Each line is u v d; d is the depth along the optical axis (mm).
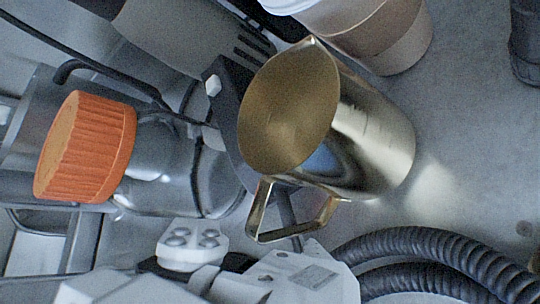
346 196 182
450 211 179
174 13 235
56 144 209
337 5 151
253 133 176
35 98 310
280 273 85
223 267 93
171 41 245
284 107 197
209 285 79
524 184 159
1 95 502
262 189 150
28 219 809
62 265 511
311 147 226
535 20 115
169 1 231
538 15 112
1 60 437
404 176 187
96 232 546
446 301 167
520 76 157
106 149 204
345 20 163
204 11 251
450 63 204
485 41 193
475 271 123
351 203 223
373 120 147
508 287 110
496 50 187
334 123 125
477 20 200
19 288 821
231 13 283
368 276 183
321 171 139
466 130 186
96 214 555
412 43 200
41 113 313
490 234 163
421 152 200
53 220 844
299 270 90
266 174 141
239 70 279
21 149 311
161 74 470
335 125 126
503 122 174
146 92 334
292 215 238
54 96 324
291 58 168
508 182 164
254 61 294
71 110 209
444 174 187
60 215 798
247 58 288
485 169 173
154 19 230
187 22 243
